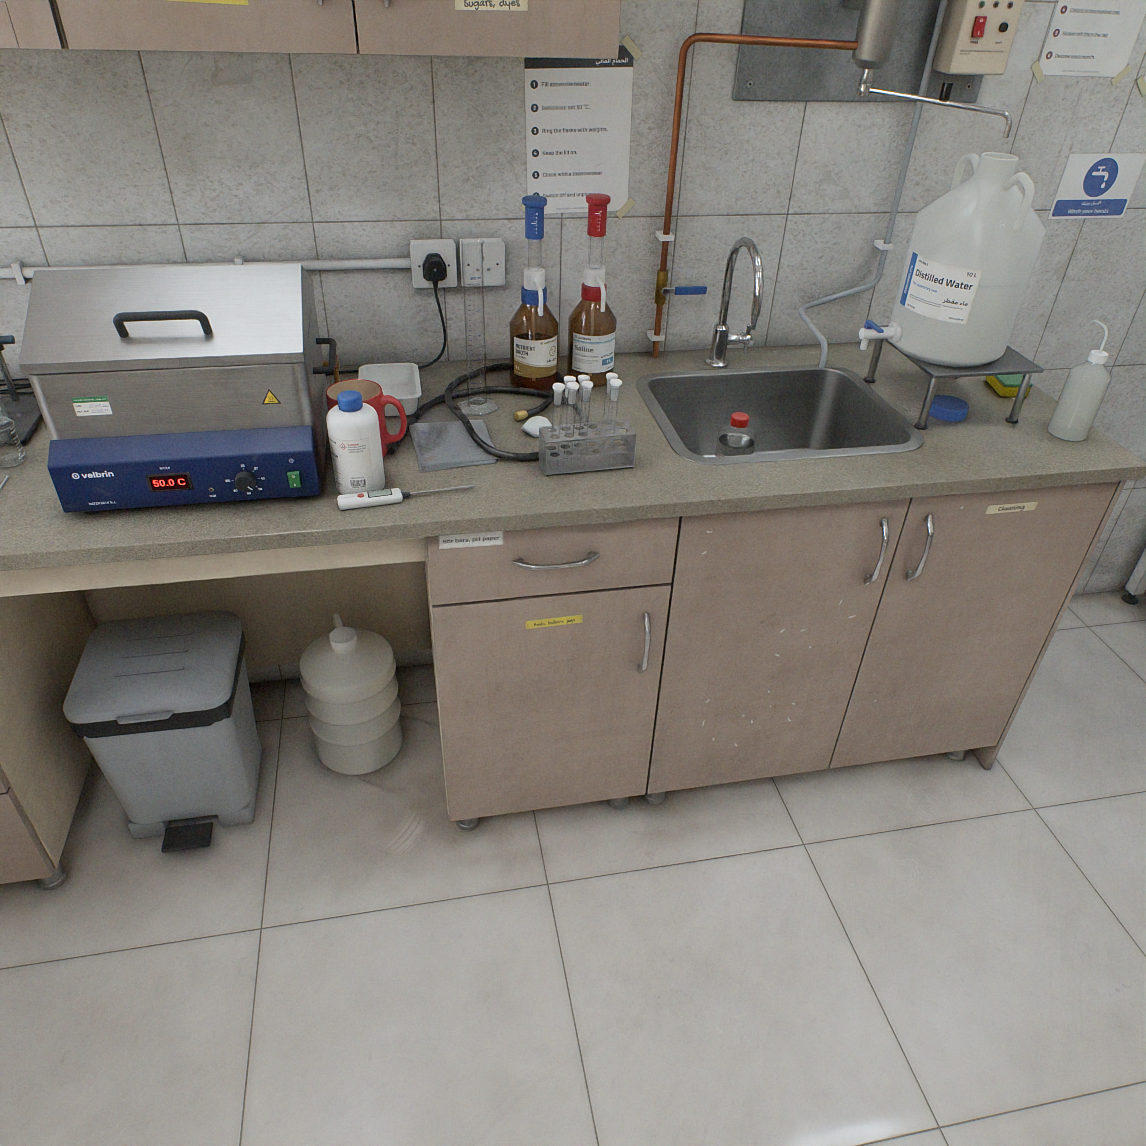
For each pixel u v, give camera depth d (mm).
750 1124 1532
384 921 1819
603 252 1866
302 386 1373
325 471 1532
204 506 1428
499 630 1619
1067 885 1947
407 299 1843
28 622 1762
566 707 1776
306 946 1769
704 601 1678
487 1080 1576
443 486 1505
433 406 1753
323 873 1905
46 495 1438
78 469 1333
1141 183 2018
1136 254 2126
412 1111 1530
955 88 1802
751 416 2002
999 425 1773
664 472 1571
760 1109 1553
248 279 1393
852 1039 1657
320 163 1659
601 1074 1591
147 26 1227
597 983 1728
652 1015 1681
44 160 1569
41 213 1617
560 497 1489
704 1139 1511
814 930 1837
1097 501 1728
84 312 1324
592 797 1964
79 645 2011
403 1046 1618
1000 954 1808
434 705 2326
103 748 1760
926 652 1896
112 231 1658
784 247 1939
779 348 2065
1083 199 2011
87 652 1821
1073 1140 1530
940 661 1923
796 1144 1510
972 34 1667
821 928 1841
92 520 1384
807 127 1797
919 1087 1592
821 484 1556
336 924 1810
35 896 1837
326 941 1779
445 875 1912
